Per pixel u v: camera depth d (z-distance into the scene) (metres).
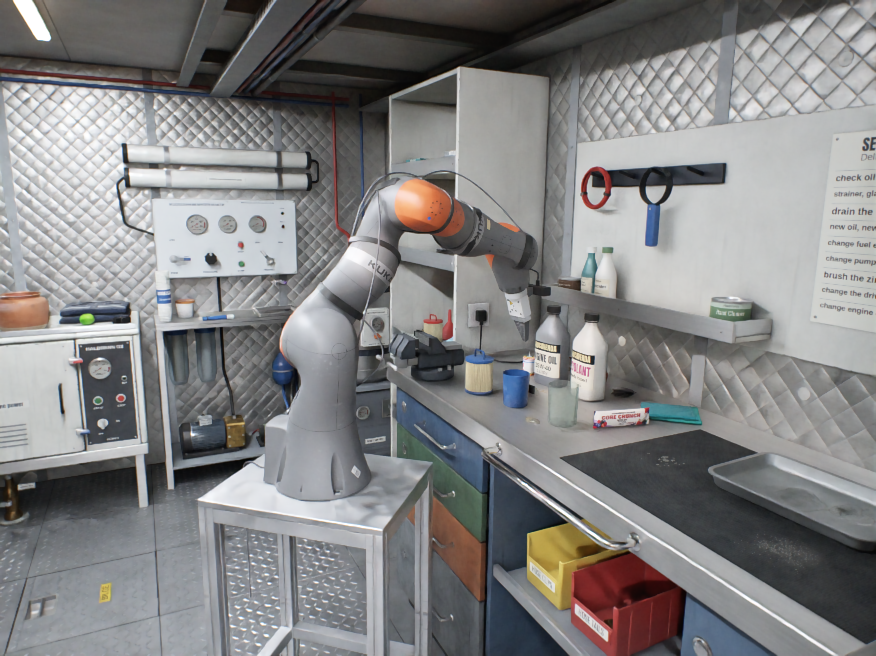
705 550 0.989
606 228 1.958
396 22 2.206
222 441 3.272
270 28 1.934
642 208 1.812
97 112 3.009
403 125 2.631
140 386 2.813
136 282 3.211
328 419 1.478
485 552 1.610
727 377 1.606
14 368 2.589
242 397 3.549
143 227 3.181
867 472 1.288
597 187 1.982
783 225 1.420
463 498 1.669
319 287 1.535
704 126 1.601
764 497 1.103
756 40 1.465
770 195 1.444
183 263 3.180
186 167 3.218
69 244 3.054
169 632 2.079
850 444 1.334
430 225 1.536
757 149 1.465
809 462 1.336
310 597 2.271
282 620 1.904
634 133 1.841
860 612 0.837
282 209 3.346
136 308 3.232
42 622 2.122
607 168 1.934
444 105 2.695
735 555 0.970
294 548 1.879
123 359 2.762
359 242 1.525
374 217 1.572
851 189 1.277
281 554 1.861
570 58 2.081
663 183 1.718
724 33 1.539
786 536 1.028
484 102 2.094
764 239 1.466
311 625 1.911
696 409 1.667
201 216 3.168
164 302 3.070
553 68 2.168
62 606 2.206
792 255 1.405
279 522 1.427
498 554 1.600
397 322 2.777
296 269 3.436
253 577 2.389
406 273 2.755
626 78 1.855
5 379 2.582
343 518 1.398
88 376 2.714
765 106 1.456
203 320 3.080
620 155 1.878
